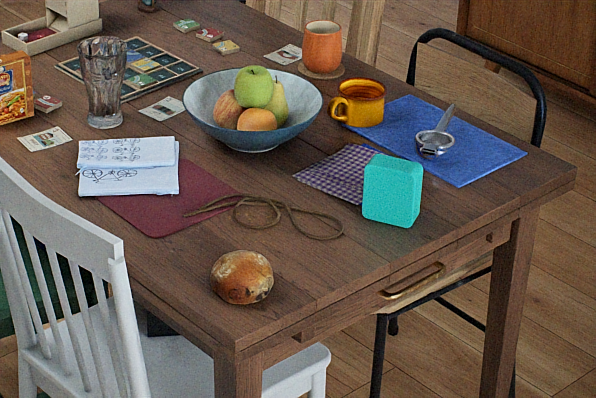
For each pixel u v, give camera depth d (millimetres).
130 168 2547
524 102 2778
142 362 2221
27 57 2659
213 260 2310
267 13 5035
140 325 2626
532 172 2599
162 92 2832
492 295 2777
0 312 2651
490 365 2854
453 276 2808
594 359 3327
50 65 2924
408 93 2864
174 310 2232
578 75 4120
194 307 2194
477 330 3415
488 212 2471
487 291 3562
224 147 2643
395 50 4798
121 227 2388
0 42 3015
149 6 3184
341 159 2600
